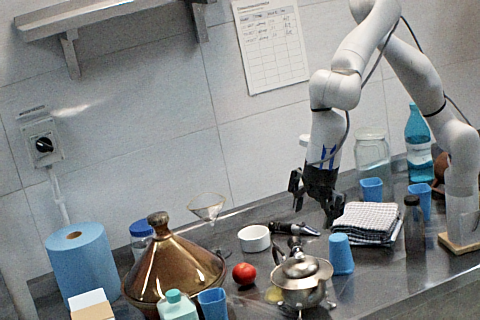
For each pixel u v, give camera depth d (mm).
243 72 2003
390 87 2201
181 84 1953
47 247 1835
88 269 1827
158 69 1909
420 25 2138
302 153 2191
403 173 2293
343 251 1768
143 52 1872
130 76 1890
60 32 1587
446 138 1645
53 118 1862
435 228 1917
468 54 2254
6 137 1837
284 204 2205
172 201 2102
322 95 1306
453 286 1695
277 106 2089
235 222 2169
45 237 2003
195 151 2059
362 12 1439
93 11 1592
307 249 1958
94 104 1888
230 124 2061
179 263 1697
